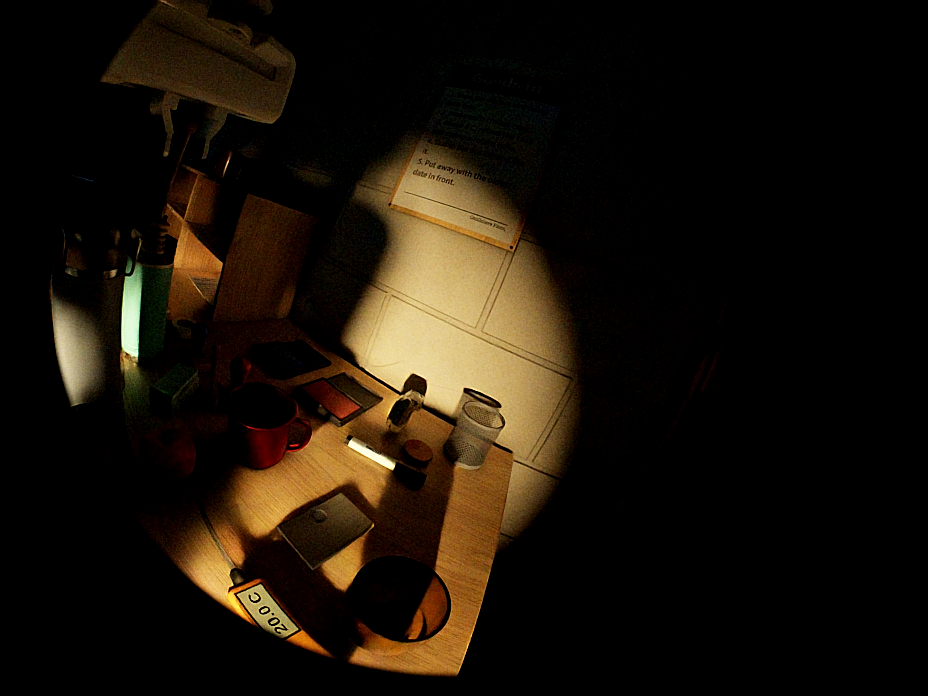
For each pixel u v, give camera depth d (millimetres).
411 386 587
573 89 530
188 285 538
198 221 604
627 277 476
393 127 660
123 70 59
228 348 422
